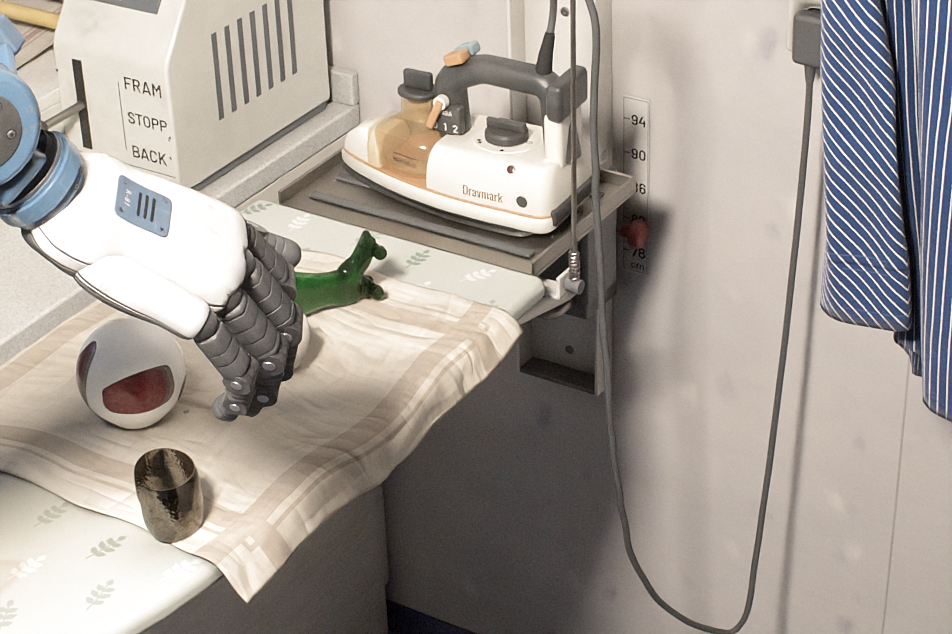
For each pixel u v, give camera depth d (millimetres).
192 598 1528
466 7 2232
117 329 1659
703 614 2451
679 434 2343
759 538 2206
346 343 1802
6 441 1683
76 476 1635
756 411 2267
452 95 1986
